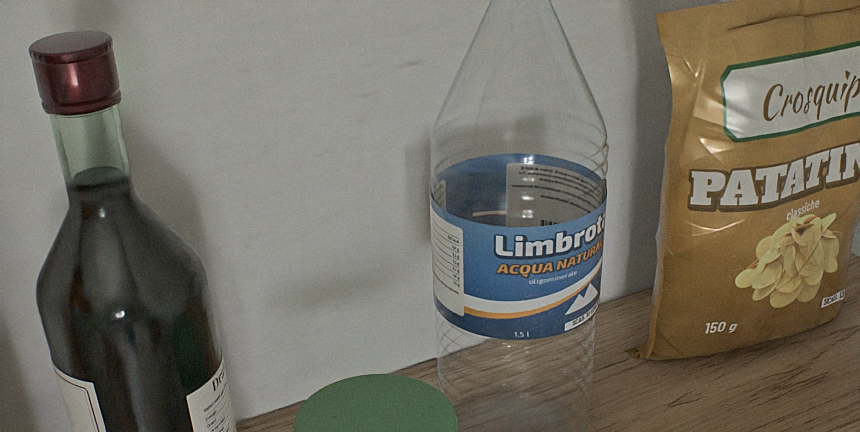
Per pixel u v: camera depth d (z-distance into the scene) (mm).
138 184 533
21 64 475
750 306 654
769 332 684
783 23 583
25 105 485
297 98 555
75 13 477
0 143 487
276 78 543
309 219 595
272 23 528
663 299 654
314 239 603
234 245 579
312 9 535
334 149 581
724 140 586
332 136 577
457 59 593
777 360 678
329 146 579
